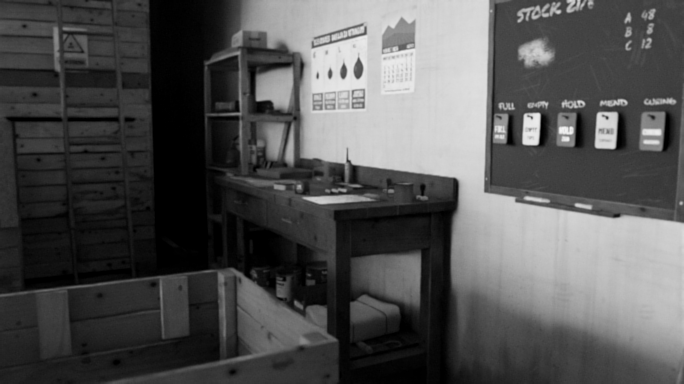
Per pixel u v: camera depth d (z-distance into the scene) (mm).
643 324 1795
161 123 8000
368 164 3212
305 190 2686
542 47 2078
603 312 1924
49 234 4399
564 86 2003
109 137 4545
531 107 2141
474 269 2488
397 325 2762
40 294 1728
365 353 2538
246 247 3805
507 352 2336
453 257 2608
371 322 2668
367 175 3147
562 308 2078
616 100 1826
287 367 1308
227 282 1964
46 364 1771
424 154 2757
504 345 2349
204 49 5938
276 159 4381
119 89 4227
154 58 8210
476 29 2393
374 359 2521
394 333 2784
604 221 1904
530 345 2223
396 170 2901
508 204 2290
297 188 2714
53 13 4254
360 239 2373
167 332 1932
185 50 6628
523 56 2160
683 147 1633
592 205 1920
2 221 2918
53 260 4433
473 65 2422
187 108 6678
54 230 4415
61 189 4410
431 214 2534
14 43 4148
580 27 1928
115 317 1862
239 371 1251
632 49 1765
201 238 6156
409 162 2868
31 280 4454
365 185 3053
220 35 5440
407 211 2418
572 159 1991
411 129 2838
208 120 4412
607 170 1870
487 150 2350
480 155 2416
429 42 2674
